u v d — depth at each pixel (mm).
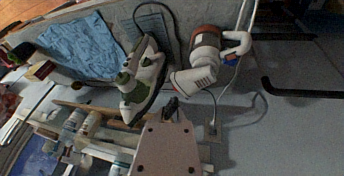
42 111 803
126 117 310
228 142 487
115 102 733
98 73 664
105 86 766
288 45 783
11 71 1458
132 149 500
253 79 660
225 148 476
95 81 739
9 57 497
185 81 278
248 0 279
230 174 417
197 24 354
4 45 960
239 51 259
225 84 535
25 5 1322
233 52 265
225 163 443
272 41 837
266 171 399
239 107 574
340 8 674
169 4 325
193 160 111
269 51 777
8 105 606
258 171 405
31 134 807
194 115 591
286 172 383
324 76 583
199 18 339
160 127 153
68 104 585
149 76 362
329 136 413
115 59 544
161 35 401
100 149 630
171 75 286
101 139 579
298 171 375
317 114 477
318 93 351
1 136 718
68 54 580
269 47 802
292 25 925
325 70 604
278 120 501
